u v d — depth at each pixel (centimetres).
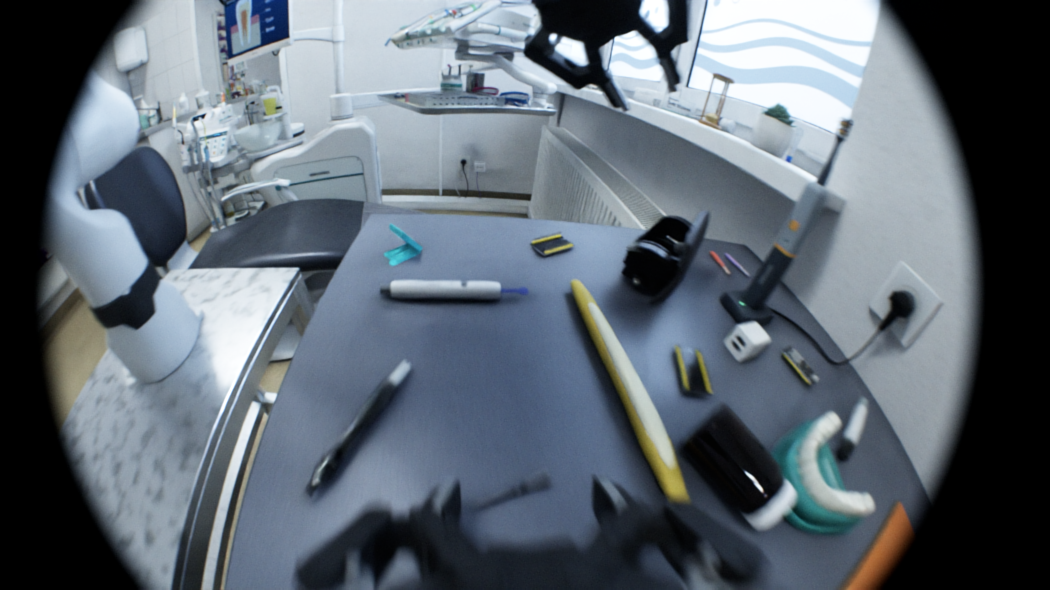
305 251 81.4
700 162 62.6
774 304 35.2
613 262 37.3
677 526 8.1
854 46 24.9
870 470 14.2
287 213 96.8
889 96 15.5
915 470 11.9
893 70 13.2
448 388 21.4
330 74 143.9
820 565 9.4
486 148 192.9
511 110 58.2
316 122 162.8
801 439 16.0
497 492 16.0
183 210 77.0
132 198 50.5
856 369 25.5
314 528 12.1
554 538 13.9
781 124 35.1
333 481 14.6
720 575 5.0
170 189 69.6
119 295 17.9
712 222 60.4
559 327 27.5
